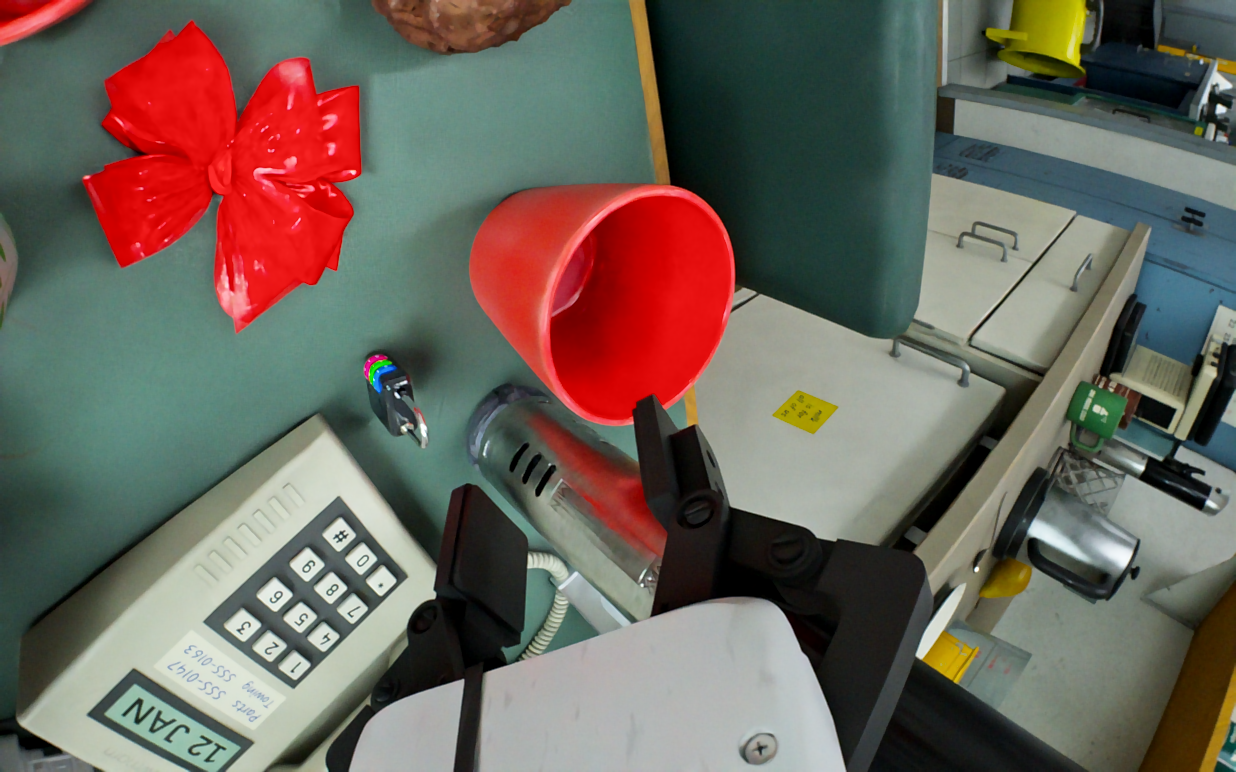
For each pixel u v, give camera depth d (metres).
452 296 0.306
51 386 0.195
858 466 0.803
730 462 0.855
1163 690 0.845
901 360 0.966
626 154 0.338
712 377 1.016
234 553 0.238
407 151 0.261
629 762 0.083
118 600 0.211
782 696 0.082
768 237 0.371
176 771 0.230
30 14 0.093
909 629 0.094
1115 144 1.551
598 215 0.224
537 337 0.233
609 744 0.087
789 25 0.281
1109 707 0.863
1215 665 0.685
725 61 0.326
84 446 0.212
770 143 0.332
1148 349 1.153
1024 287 1.039
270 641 0.256
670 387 0.297
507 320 0.262
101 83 0.170
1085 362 0.883
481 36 0.200
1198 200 1.365
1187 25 4.684
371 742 0.112
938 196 1.420
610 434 0.421
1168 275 1.155
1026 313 0.973
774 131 0.326
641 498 0.262
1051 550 0.813
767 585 0.124
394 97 0.247
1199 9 4.525
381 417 0.283
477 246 0.292
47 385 0.194
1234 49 4.359
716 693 0.087
